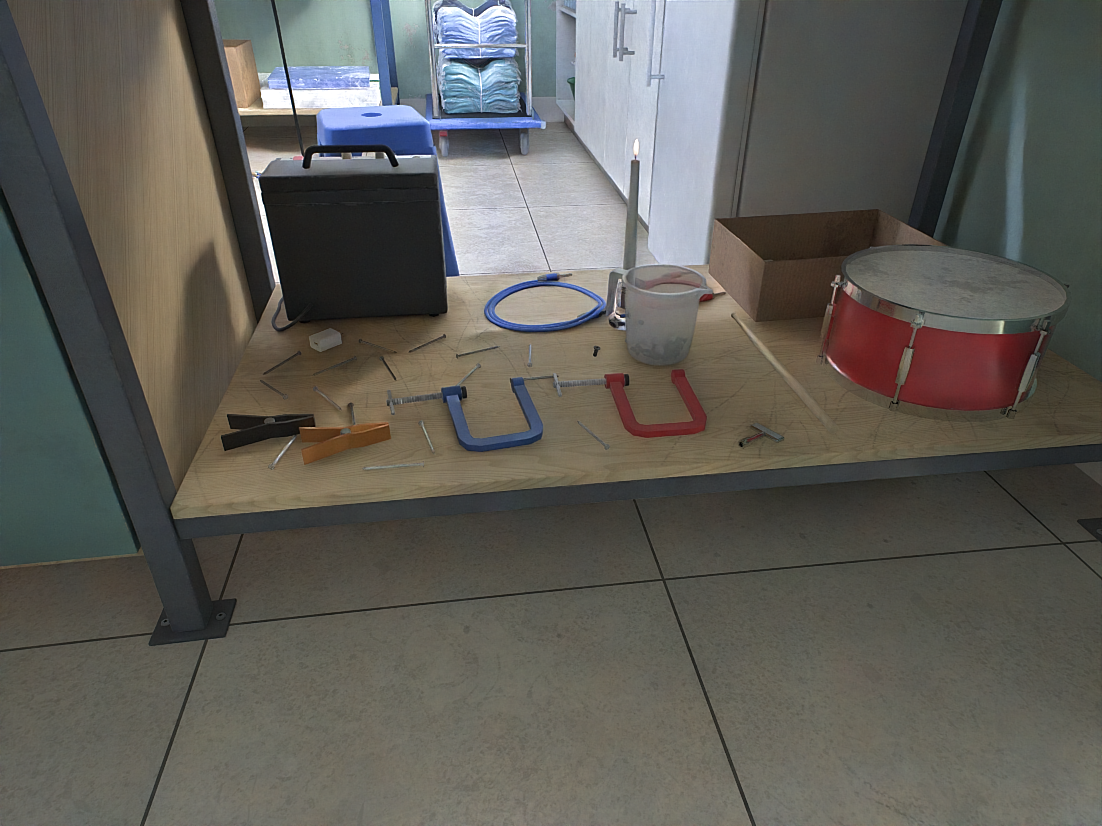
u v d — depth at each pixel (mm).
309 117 3668
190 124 1165
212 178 1248
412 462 940
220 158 1280
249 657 930
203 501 873
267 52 3508
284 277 1232
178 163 1099
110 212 872
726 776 800
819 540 1117
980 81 1453
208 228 1208
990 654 942
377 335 1250
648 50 1787
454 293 1406
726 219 1449
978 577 1056
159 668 917
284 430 983
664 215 1894
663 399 1075
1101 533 1127
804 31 1406
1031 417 1039
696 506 1183
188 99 1166
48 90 763
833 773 804
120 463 820
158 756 820
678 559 1080
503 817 761
